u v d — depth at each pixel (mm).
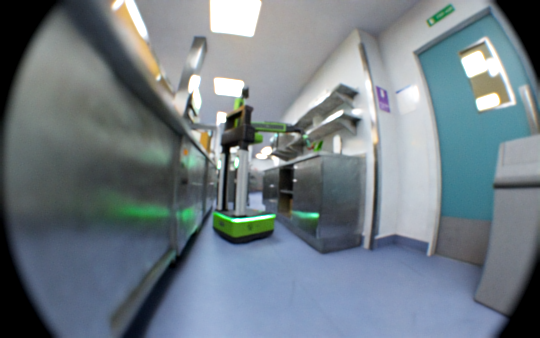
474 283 430
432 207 1028
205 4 1246
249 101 3838
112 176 322
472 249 647
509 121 421
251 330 473
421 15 872
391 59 1409
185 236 974
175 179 793
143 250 474
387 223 1352
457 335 215
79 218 183
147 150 522
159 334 347
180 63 2273
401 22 1135
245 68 2570
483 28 388
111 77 252
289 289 788
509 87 364
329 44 1879
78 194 185
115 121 310
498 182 348
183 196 936
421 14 867
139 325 348
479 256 575
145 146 503
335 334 440
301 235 1737
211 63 2381
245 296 702
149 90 387
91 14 100
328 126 1882
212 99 3702
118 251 322
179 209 852
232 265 1034
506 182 304
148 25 1338
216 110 4354
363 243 1407
